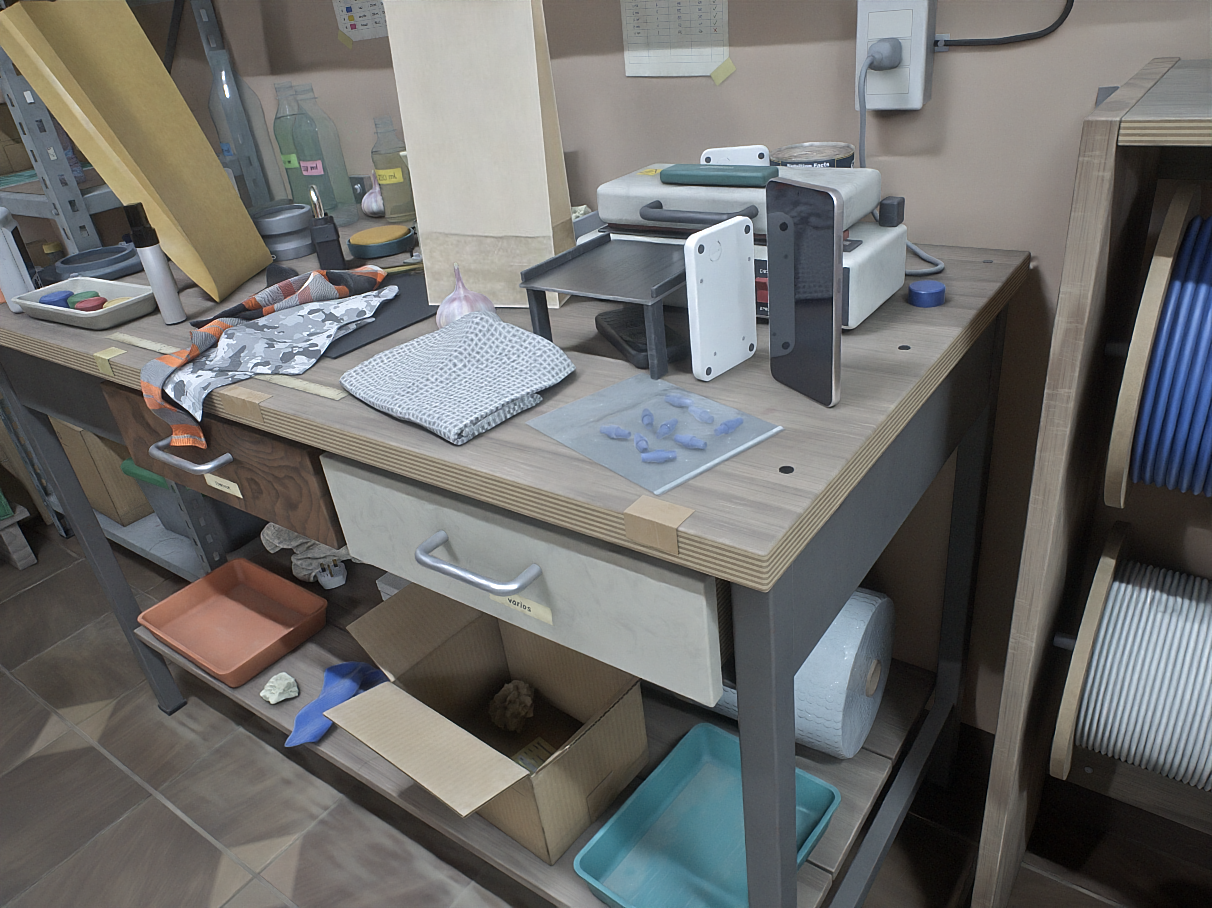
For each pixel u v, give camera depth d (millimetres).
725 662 649
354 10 1316
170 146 1044
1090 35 801
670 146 1109
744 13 977
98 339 987
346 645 1407
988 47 853
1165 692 777
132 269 1231
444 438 671
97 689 1688
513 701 1191
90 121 960
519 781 963
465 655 1192
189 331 976
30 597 1995
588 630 650
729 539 513
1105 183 586
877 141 956
